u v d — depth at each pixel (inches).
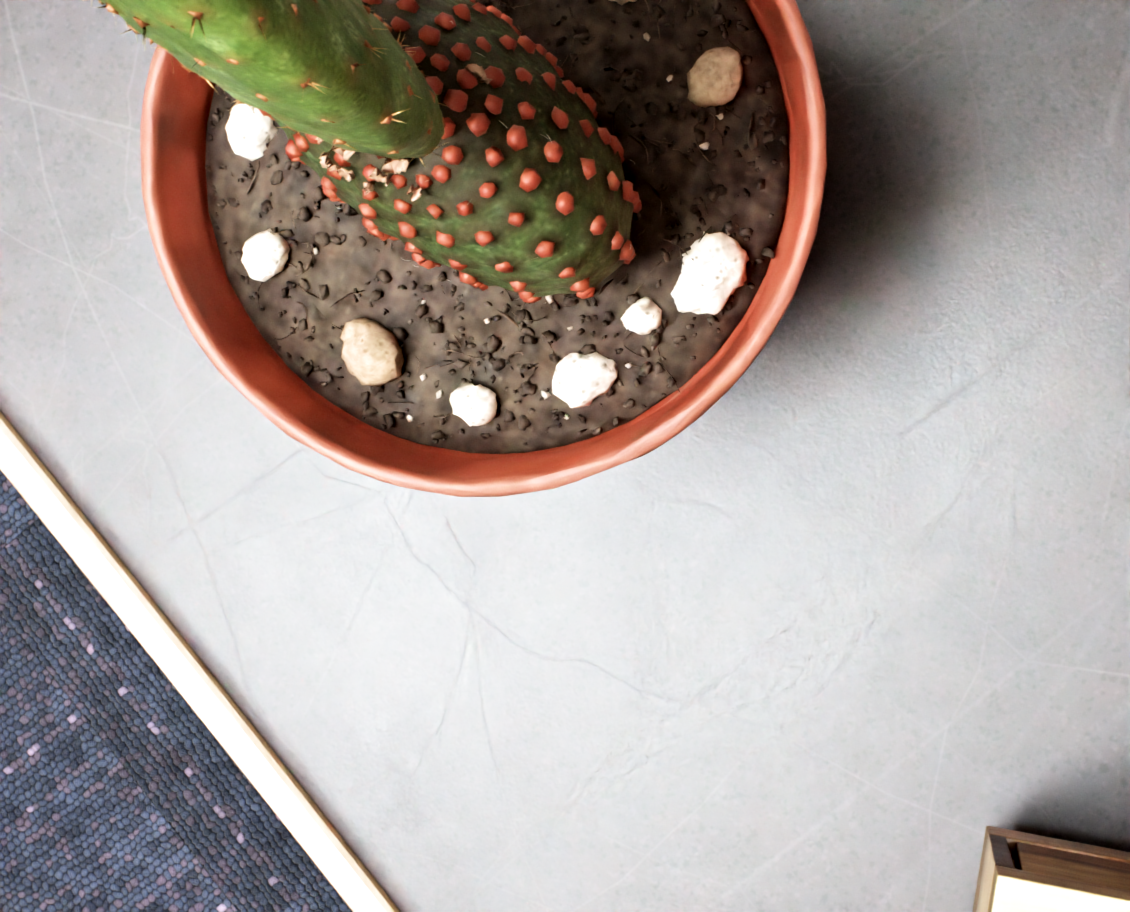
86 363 10.89
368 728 10.76
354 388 8.67
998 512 10.33
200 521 10.84
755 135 8.40
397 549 10.71
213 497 10.82
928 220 10.34
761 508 10.48
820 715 10.47
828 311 10.41
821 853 10.49
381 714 10.74
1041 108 10.25
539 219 7.34
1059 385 10.28
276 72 5.18
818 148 8.10
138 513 10.88
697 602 10.53
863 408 10.40
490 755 10.68
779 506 10.46
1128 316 10.23
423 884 10.74
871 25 10.34
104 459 10.89
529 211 7.30
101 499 10.90
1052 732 10.33
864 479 10.41
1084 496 10.28
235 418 10.80
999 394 10.32
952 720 10.39
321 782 10.80
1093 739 10.31
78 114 10.86
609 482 10.57
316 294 8.59
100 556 10.95
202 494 10.83
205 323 8.45
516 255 7.45
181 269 8.48
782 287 8.13
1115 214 10.23
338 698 10.77
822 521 10.44
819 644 10.46
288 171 8.57
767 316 8.14
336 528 10.75
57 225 10.89
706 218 8.42
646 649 10.57
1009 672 10.35
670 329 8.49
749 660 10.50
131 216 10.84
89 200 10.86
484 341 8.51
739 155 8.40
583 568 10.59
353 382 8.65
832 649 10.45
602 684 10.60
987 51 10.28
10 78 10.90
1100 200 10.23
